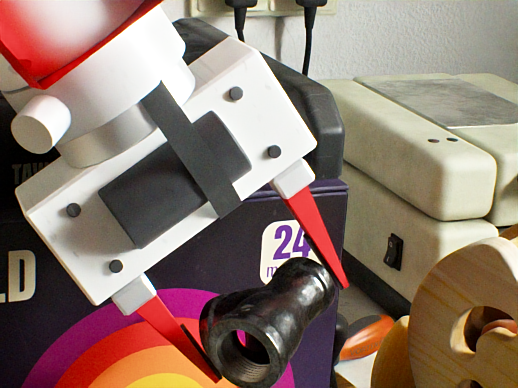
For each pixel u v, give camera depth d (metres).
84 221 0.520
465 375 0.688
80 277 0.526
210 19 1.154
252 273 0.629
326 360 0.666
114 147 0.505
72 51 0.483
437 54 1.264
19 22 0.476
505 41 1.291
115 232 0.525
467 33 1.270
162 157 0.515
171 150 0.516
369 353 0.888
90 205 0.519
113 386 0.619
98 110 0.493
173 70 0.513
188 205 0.518
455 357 0.690
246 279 0.629
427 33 1.251
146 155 0.520
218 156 0.514
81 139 0.506
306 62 1.172
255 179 0.537
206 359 0.572
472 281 0.671
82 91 0.489
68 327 0.599
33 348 0.595
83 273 0.526
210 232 0.612
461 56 1.276
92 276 0.527
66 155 0.520
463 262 0.672
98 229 0.523
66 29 0.479
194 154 0.510
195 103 0.520
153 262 0.534
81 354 0.606
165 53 0.504
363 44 1.226
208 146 0.514
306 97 0.640
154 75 0.498
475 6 1.263
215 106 0.523
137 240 0.516
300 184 0.555
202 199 0.521
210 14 1.143
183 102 0.513
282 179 0.552
